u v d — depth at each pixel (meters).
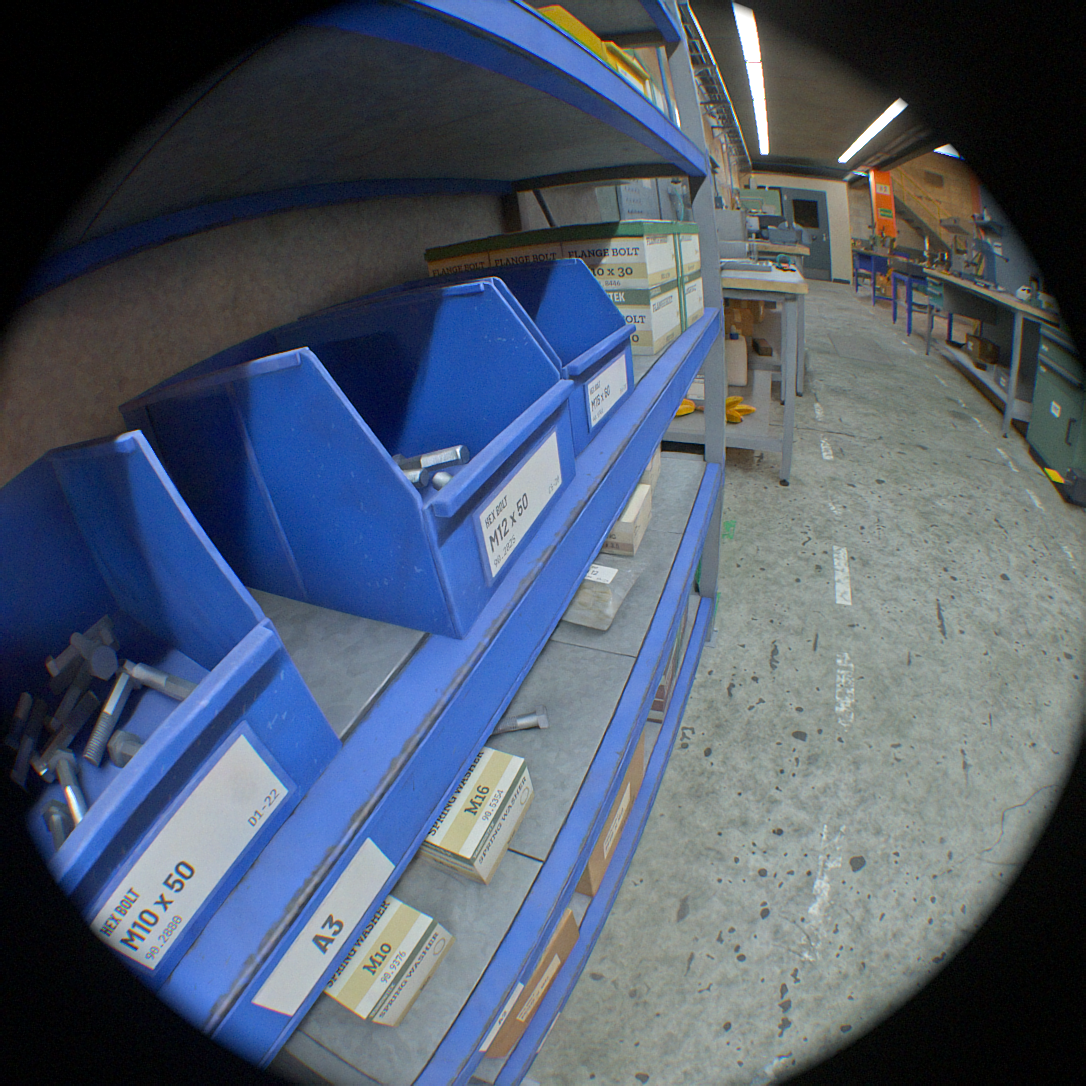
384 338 0.318
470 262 0.595
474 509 0.215
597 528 0.328
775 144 6.305
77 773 0.153
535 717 0.549
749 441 1.860
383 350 0.323
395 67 0.191
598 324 0.431
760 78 2.853
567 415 0.303
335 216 0.538
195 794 0.113
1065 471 1.435
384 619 0.232
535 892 0.399
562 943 0.537
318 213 0.512
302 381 0.171
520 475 0.248
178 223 0.329
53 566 0.214
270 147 0.268
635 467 0.395
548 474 0.280
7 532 0.179
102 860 0.080
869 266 6.549
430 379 0.324
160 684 0.181
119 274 0.308
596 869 0.639
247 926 0.113
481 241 0.571
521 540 0.258
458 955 0.349
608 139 0.503
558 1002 0.532
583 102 0.263
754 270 1.735
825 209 7.785
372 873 0.155
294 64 0.145
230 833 0.124
